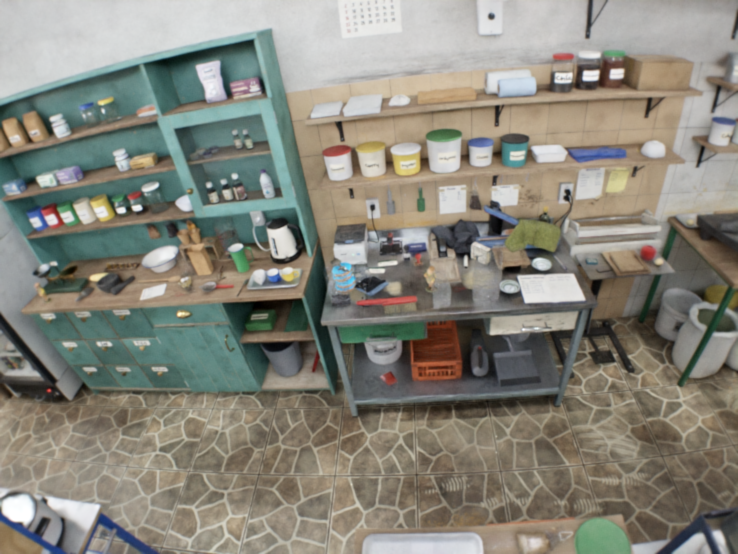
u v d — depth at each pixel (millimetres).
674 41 1658
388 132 2052
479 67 1827
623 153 1861
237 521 1971
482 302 1852
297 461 2222
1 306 2228
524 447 2103
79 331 2350
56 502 1257
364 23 1737
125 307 2146
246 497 2076
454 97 1731
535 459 2038
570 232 2236
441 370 2300
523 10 1658
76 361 2550
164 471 2245
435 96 1757
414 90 1914
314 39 1791
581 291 1807
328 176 2091
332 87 1925
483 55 1793
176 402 2667
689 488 1744
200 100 1950
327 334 2491
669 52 1692
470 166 1965
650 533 1626
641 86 1618
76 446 2436
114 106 1979
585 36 1691
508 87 1664
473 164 1965
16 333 2325
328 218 2387
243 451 2311
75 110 1992
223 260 2363
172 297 2127
